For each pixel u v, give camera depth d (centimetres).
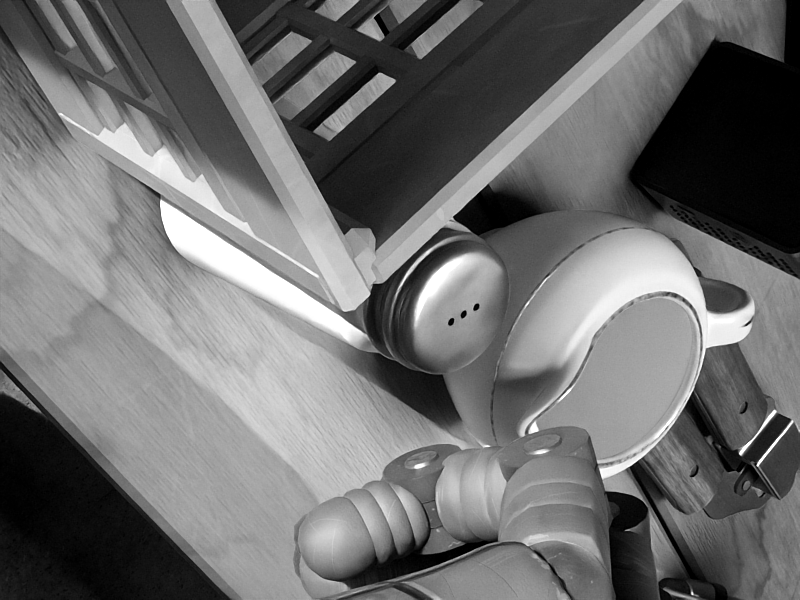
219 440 56.6
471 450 25.6
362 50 45.0
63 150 48.3
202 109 36.5
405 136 41.7
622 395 62.2
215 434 56.3
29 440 151.0
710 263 70.3
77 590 161.5
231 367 55.7
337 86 44.4
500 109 41.1
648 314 61.8
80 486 156.8
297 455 59.2
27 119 47.2
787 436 74.8
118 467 54.2
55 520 156.4
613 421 61.8
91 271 50.6
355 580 26.3
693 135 63.8
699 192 62.5
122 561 163.8
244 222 40.9
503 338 54.8
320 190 41.8
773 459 74.6
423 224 39.8
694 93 64.5
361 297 39.4
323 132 49.2
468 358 45.9
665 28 62.8
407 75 43.5
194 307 53.7
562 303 54.3
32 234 48.7
